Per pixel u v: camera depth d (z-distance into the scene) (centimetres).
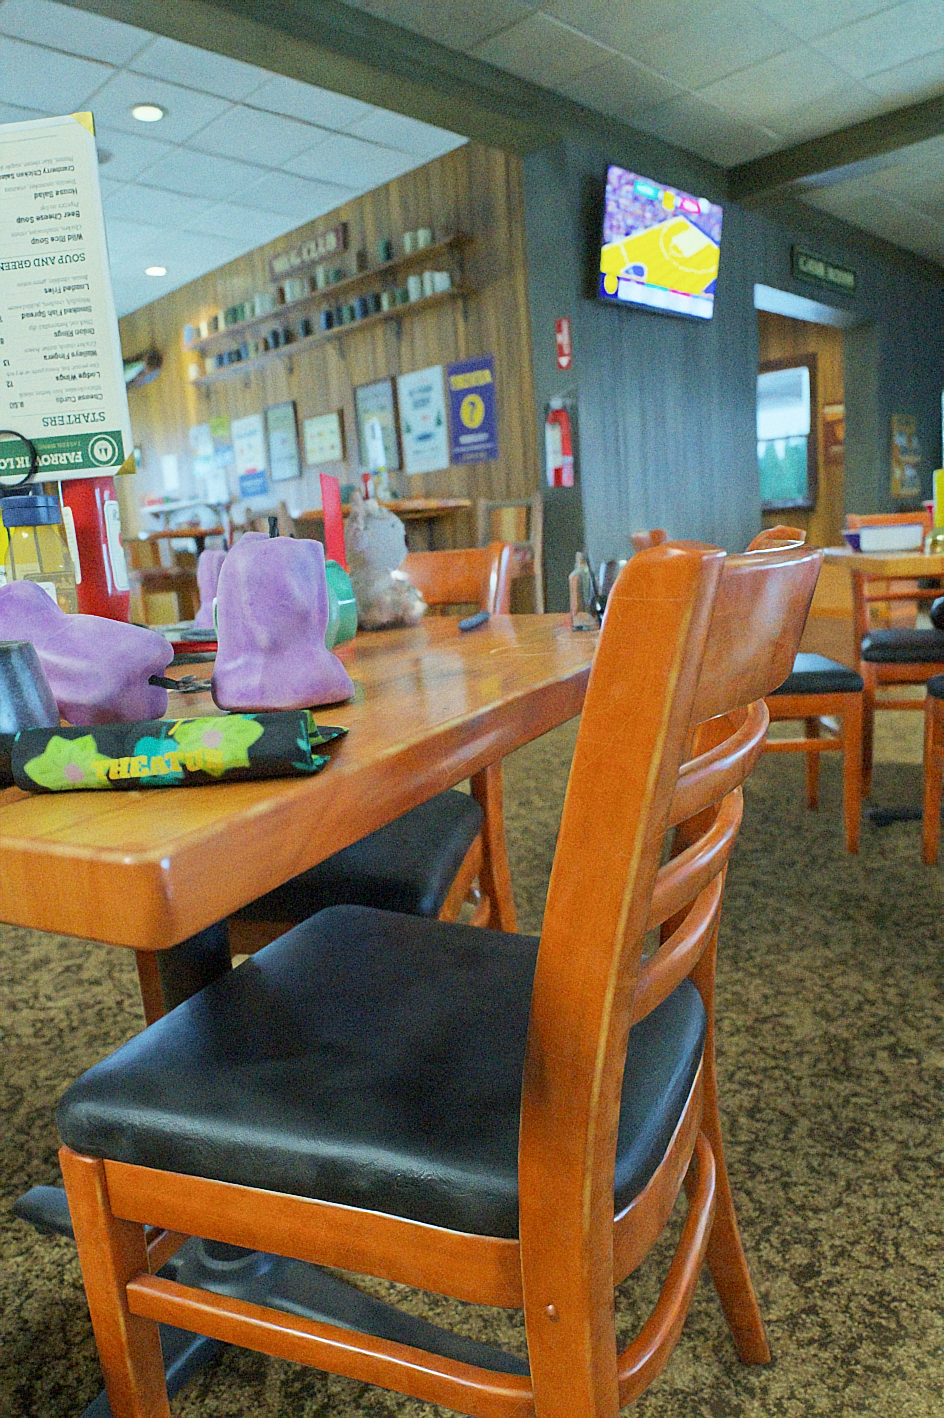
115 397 81.1
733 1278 91.8
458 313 545.6
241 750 41.8
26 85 416.3
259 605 59.0
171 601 753.9
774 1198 118.0
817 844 245.1
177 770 41.9
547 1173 53.6
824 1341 96.4
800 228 654.4
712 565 41.2
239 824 37.7
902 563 200.9
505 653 83.2
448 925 94.6
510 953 86.6
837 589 454.3
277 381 682.8
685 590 40.9
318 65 382.0
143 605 652.1
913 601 447.3
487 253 521.8
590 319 497.5
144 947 34.4
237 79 428.2
